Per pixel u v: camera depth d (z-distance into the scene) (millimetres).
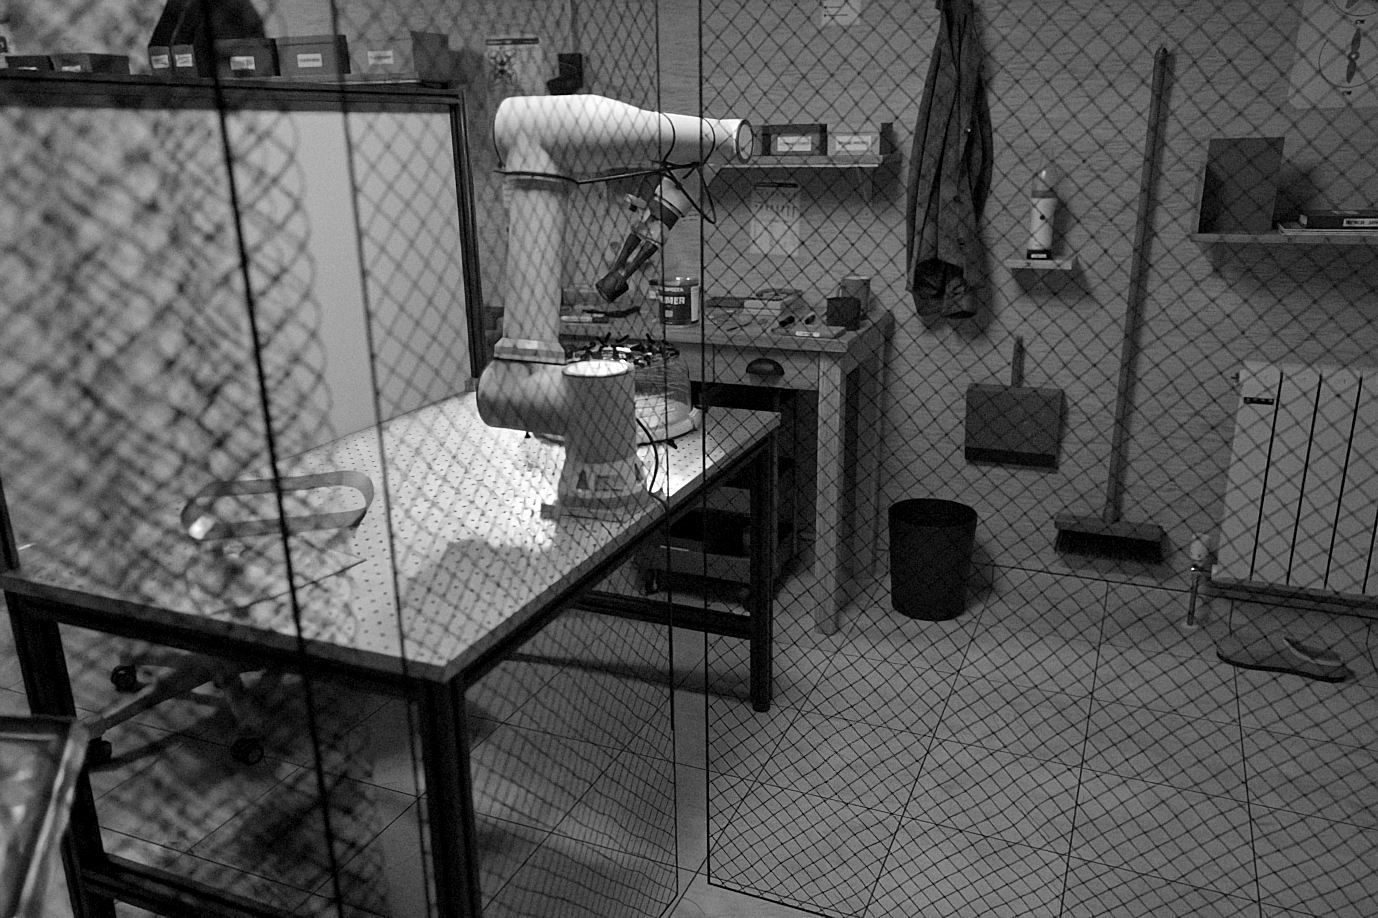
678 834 2073
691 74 3076
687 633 2890
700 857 2007
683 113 3117
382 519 1721
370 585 1471
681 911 1872
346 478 1700
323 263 2089
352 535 1655
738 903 1888
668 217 2143
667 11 3053
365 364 2229
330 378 2139
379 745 2393
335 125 2082
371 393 2256
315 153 2041
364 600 1425
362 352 2217
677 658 2755
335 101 2061
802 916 1856
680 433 2143
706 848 2032
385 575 1504
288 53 3340
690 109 3105
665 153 1774
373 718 2503
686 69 3077
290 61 3346
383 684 1311
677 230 3226
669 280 2820
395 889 1941
